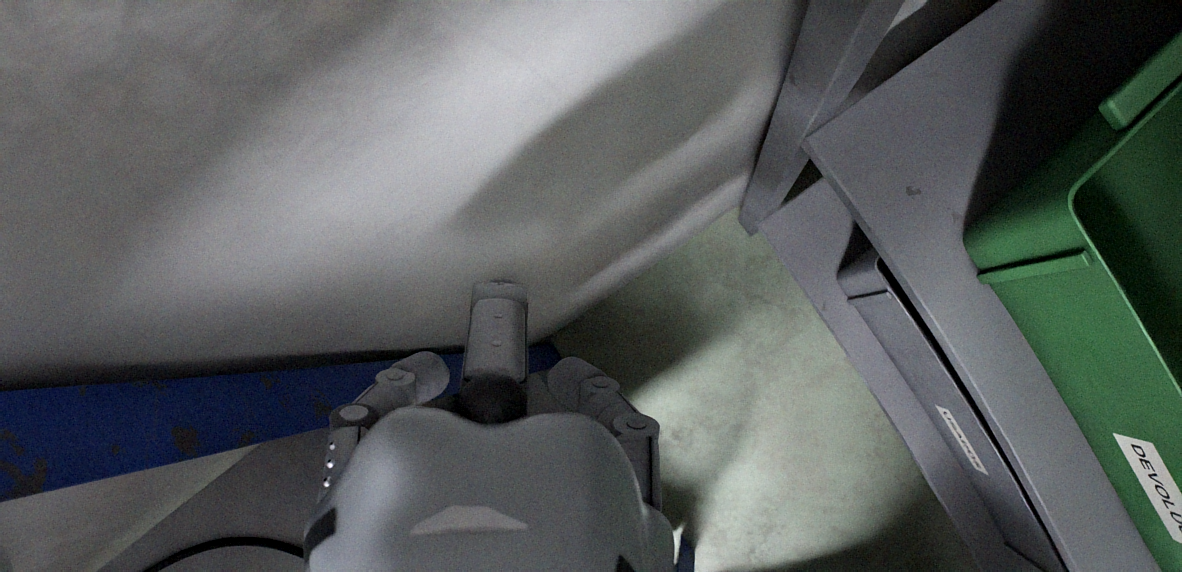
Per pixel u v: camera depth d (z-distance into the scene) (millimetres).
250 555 373
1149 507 312
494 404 135
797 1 310
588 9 207
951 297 384
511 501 114
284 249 225
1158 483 287
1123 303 243
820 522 835
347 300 311
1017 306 354
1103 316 265
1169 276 353
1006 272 334
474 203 303
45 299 150
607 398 210
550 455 124
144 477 341
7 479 139
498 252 398
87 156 122
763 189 616
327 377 342
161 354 228
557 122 277
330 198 215
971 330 380
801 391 853
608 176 395
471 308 171
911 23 508
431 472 118
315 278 264
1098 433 333
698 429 872
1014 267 322
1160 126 360
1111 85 372
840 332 737
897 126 397
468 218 315
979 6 630
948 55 394
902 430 716
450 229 313
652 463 177
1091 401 322
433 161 239
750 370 867
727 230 885
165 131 134
